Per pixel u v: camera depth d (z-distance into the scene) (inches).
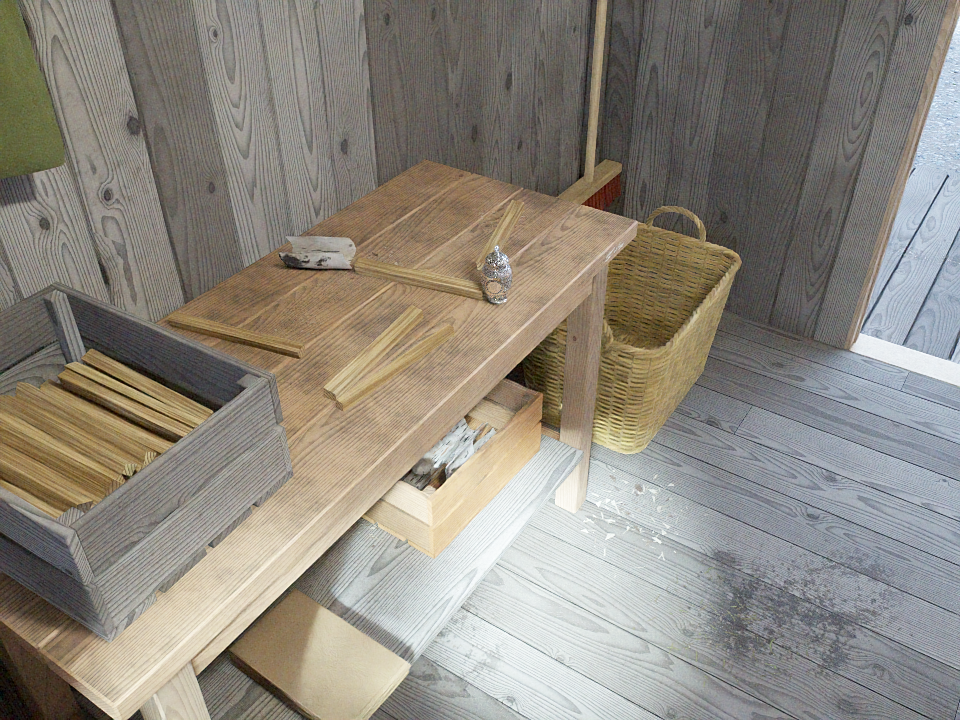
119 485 39.82
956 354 101.84
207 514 40.94
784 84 91.17
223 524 42.22
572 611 74.28
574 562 78.38
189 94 53.93
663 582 76.59
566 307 64.75
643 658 70.70
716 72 94.50
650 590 75.93
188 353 44.24
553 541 80.29
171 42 51.62
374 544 69.41
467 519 70.50
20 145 42.39
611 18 98.87
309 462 46.77
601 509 83.32
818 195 95.17
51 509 38.93
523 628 72.99
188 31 52.34
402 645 62.18
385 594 65.63
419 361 53.59
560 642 71.92
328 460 46.88
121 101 50.18
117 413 44.98
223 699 58.98
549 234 65.62
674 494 84.78
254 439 42.17
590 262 62.46
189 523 40.05
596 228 66.28
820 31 86.64
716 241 104.93
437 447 76.02
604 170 102.69
